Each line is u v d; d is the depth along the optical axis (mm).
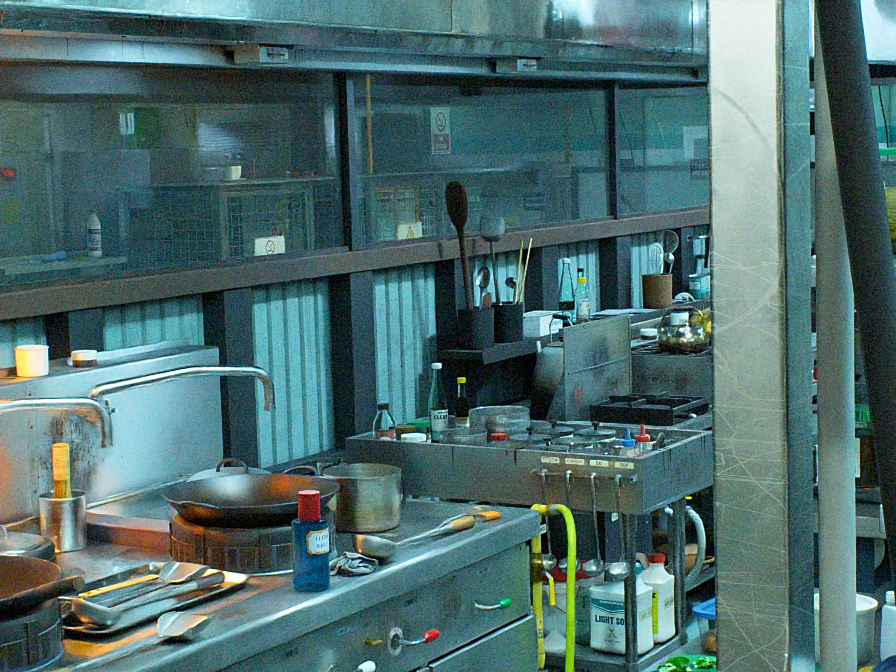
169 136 9242
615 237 8089
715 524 683
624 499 5364
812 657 694
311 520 4093
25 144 8378
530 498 5527
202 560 4449
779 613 673
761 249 662
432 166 11412
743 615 680
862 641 3244
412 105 11192
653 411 6518
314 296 6294
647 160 12164
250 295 5820
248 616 3909
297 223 9887
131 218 9013
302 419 6258
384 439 5833
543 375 6777
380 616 4339
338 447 6403
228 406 5745
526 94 12424
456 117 11643
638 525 6294
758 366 667
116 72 8890
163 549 4712
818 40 647
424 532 4562
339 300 6335
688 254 8759
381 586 4275
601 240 8126
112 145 8880
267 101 9934
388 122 10968
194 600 4146
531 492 5523
